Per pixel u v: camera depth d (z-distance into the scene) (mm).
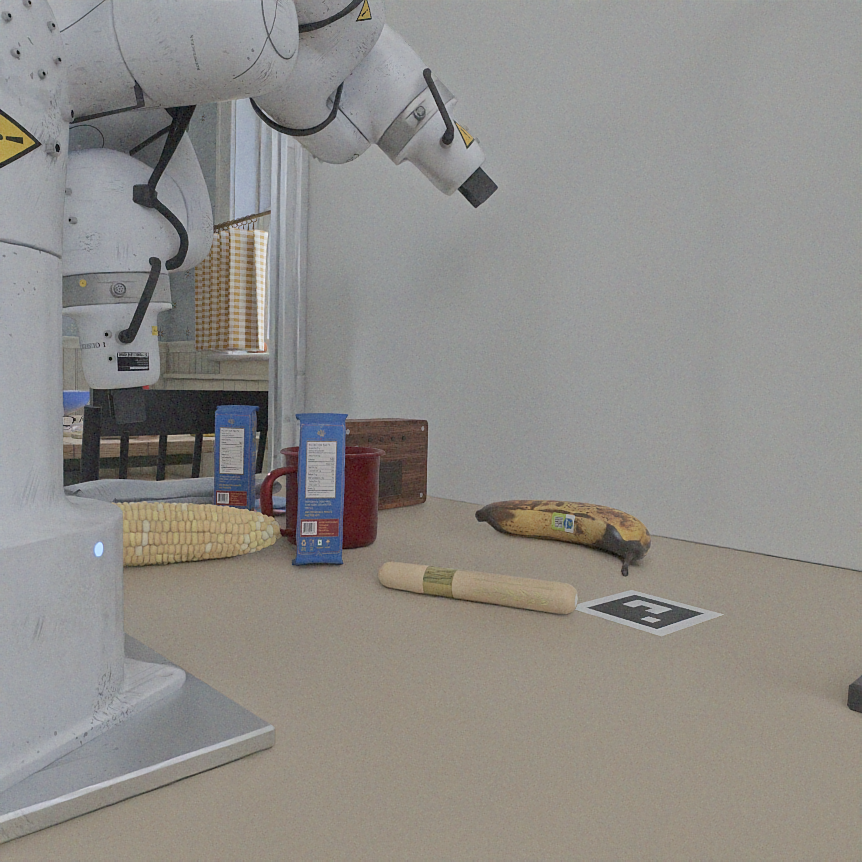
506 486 842
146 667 317
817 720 313
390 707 317
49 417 272
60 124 270
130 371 501
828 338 596
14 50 243
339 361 1056
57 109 266
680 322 687
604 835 228
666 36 688
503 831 229
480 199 653
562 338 782
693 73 670
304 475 545
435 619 439
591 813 240
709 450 671
